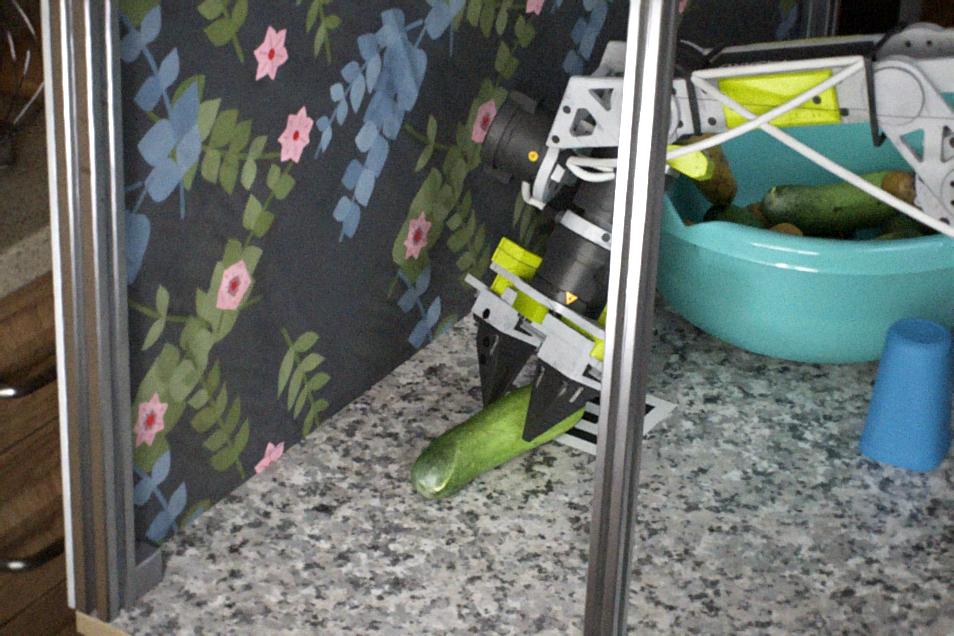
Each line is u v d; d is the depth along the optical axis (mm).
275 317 1847
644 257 1401
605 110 1824
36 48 2083
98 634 1732
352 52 1831
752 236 1944
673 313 2124
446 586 1777
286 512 1847
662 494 1888
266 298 1829
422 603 1758
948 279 2005
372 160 1900
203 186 1718
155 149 1658
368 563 1797
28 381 1881
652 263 1414
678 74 1811
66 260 1601
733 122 1786
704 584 1792
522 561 1807
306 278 1869
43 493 2012
